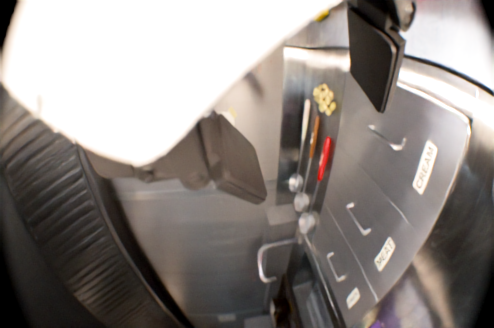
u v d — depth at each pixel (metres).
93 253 0.533
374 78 0.054
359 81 0.070
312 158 0.586
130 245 0.766
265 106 0.625
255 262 1.034
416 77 0.148
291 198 0.817
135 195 0.678
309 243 0.623
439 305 0.070
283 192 0.791
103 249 0.591
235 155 0.070
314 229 0.581
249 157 0.086
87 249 0.500
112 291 0.642
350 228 0.357
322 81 0.468
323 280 0.495
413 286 0.141
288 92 0.598
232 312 1.404
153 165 0.051
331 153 0.457
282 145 0.686
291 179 0.728
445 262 0.084
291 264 0.849
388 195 0.233
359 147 0.322
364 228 0.302
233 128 0.081
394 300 0.179
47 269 0.247
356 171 0.337
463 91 0.059
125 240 0.723
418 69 0.140
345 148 0.378
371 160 0.283
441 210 0.109
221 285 1.113
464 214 0.062
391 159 0.225
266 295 1.208
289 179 0.765
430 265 0.114
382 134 0.246
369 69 0.055
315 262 0.563
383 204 0.246
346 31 0.311
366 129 0.293
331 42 0.384
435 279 0.096
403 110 0.186
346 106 0.358
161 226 0.784
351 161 0.355
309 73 0.547
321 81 0.474
